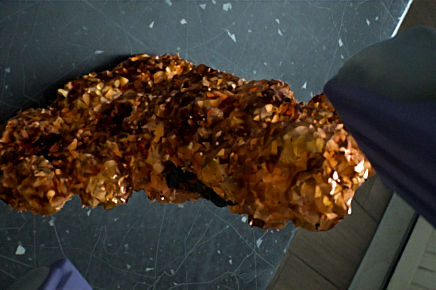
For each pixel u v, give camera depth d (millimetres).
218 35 160
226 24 161
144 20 144
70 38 133
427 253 1630
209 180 101
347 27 195
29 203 108
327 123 101
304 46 183
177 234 161
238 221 175
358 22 198
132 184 116
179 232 161
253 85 116
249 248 180
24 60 126
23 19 125
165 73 137
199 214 165
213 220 169
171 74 138
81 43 135
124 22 141
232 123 103
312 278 1679
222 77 123
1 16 122
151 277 157
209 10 157
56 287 67
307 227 88
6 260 130
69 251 140
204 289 170
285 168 88
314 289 1692
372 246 1833
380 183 1830
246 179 90
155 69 137
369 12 201
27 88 128
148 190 125
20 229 131
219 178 99
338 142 91
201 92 110
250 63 169
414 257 1646
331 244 1712
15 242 131
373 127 50
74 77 135
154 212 155
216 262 172
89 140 118
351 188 91
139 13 143
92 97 127
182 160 107
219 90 114
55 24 130
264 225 94
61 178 110
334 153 89
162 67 139
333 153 89
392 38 62
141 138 117
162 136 115
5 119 126
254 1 167
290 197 86
